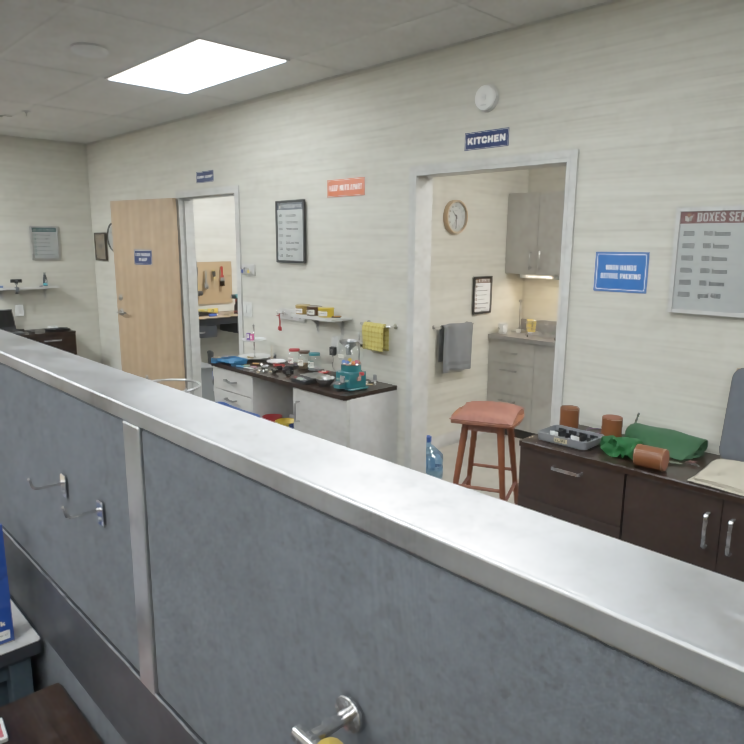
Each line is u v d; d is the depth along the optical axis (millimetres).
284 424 4368
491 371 5729
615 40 2819
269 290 4917
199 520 781
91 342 7372
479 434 5795
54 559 1233
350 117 4052
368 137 3963
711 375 2713
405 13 2965
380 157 3912
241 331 5249
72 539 1139
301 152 4437
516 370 5538
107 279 7071
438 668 516
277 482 642
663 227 2775
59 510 1172
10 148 6536
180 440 783
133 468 897
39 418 1187
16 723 1192
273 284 4869
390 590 545
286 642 674
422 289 3889
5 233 6614
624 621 391
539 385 5394
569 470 2764
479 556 467
